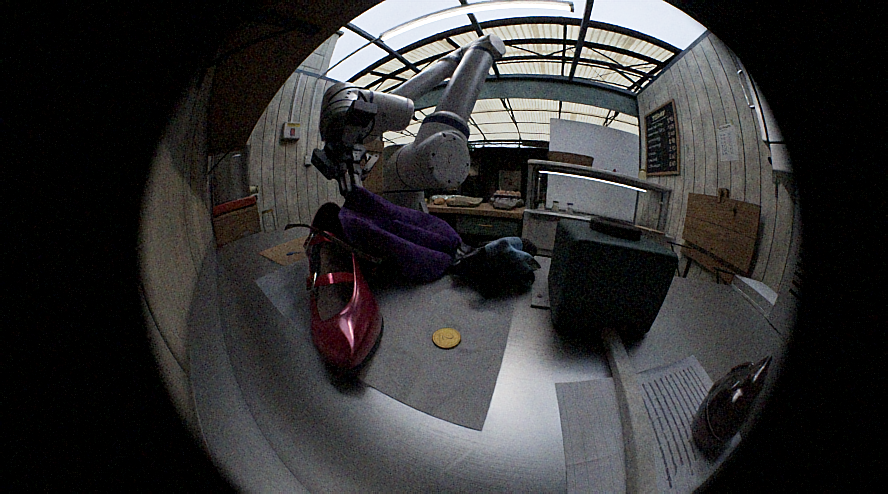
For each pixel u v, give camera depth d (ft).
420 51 4.600
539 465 0.177
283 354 0.325
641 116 3.219
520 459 0.195
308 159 3.651
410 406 0.300
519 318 0.602
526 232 3.770
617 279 0.428
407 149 1.580
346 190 0.762
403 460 0.185
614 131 4.340
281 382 0.245
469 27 3.041
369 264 0.820
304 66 2.177
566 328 0.541
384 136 19.799
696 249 1.915
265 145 2.290
